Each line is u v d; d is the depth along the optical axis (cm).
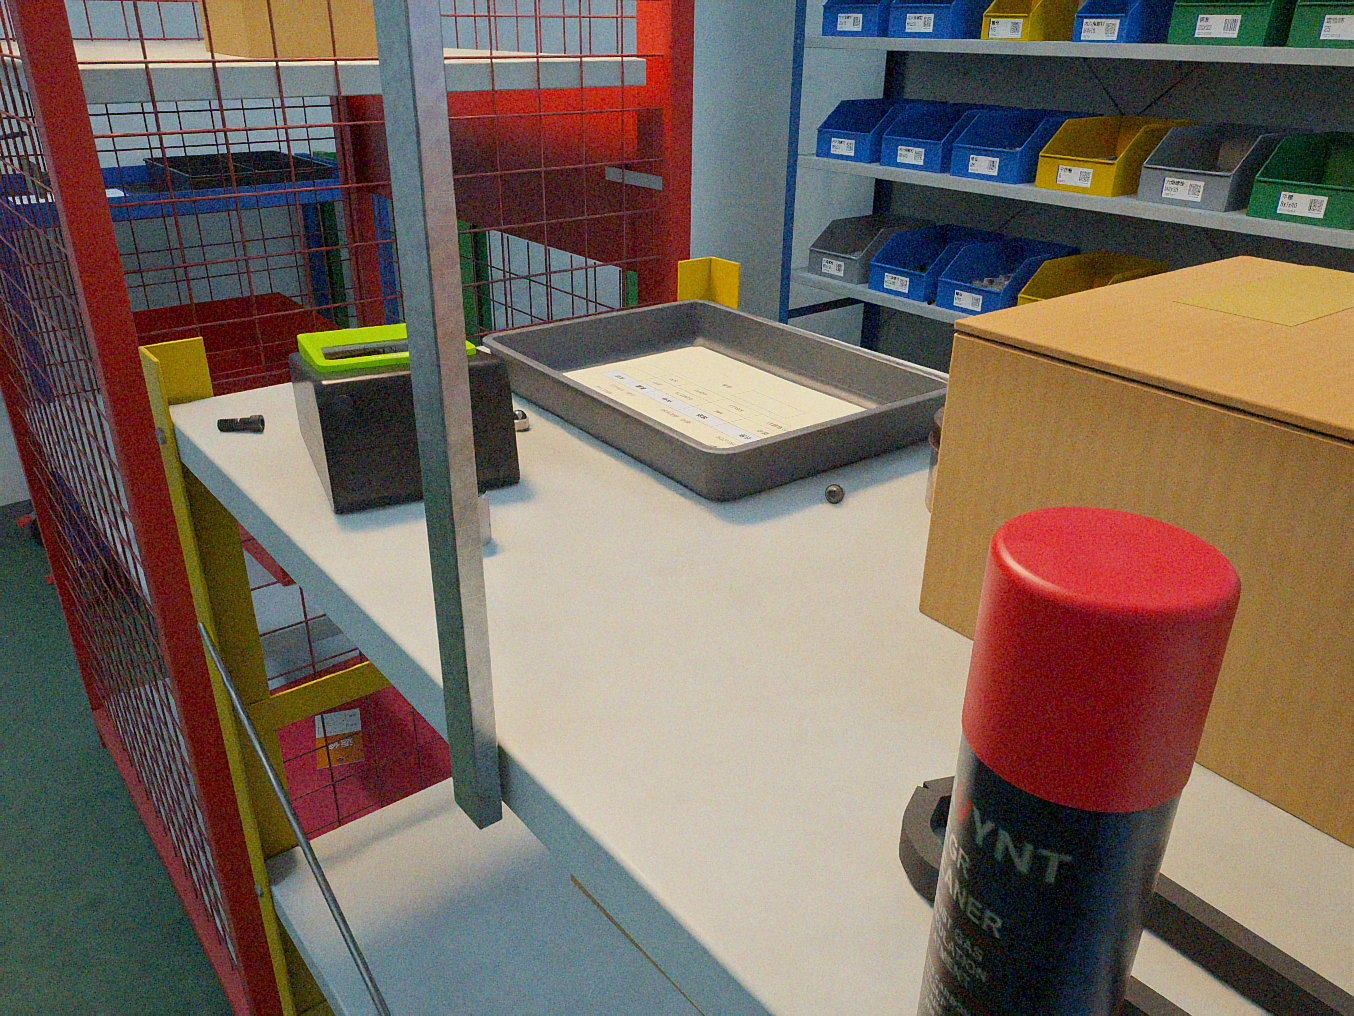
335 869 85.3
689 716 38.6
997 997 21.7
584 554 50.3
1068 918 20.2
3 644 209.6
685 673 41.2
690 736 37.6
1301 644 32.4
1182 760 18.9
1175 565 18.6
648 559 49.9
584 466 60.1
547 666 41.5
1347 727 31.9
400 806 92.2
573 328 75.8
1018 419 38.9
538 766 36.0
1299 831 33.4
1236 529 33.2
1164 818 19.6
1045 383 37.5
